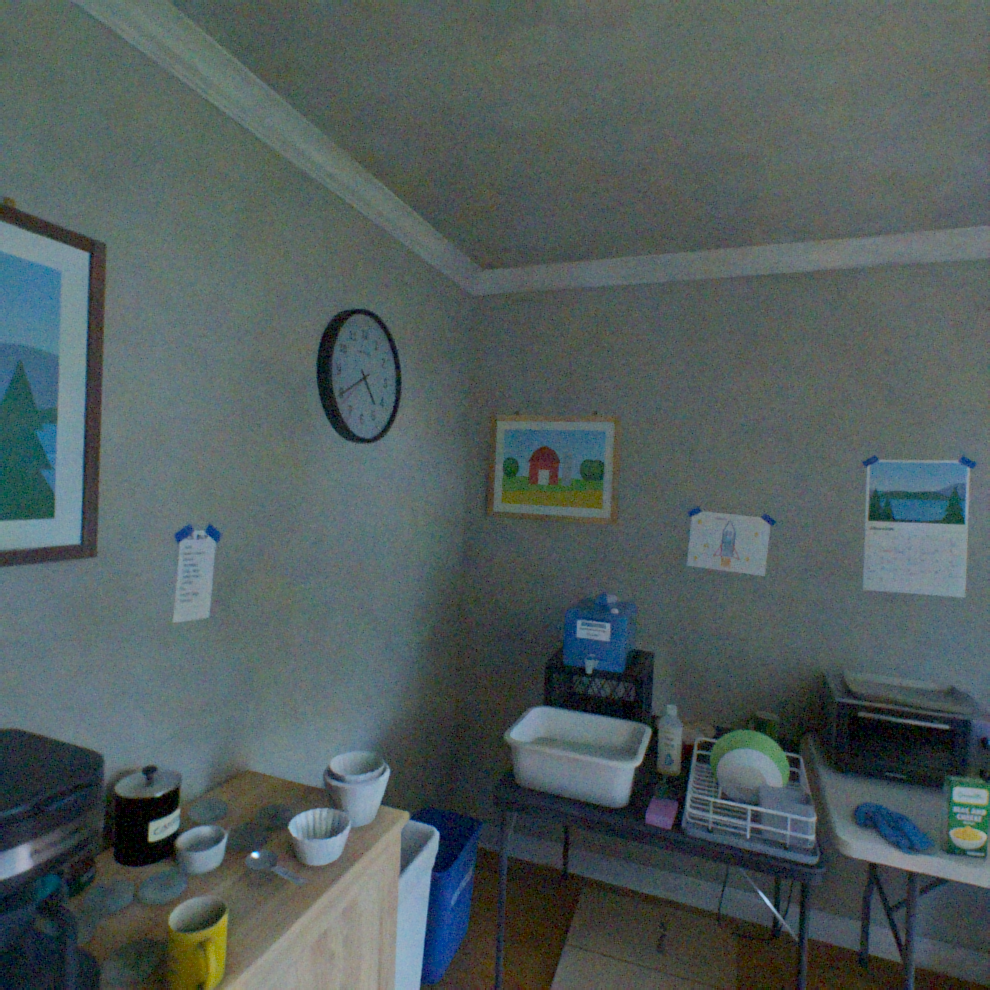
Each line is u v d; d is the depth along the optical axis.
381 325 2.023
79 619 1.171
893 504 2.197
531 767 1.811
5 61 1.013
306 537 1.780
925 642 2.165
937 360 2.150
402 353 2.231
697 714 2.437
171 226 1.318
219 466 1.470
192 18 1.247
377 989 1.345
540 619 2.666
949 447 2.139
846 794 1.819
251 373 1.551
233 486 1.513
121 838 1.169
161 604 1.338
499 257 2.522
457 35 1.263
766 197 1.906
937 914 2.154
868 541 2.225
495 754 2.742
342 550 1.946
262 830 1.267
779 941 2.251
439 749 2.675
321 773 1.898
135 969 0.908
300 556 1.759
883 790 1.854
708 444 2.420
